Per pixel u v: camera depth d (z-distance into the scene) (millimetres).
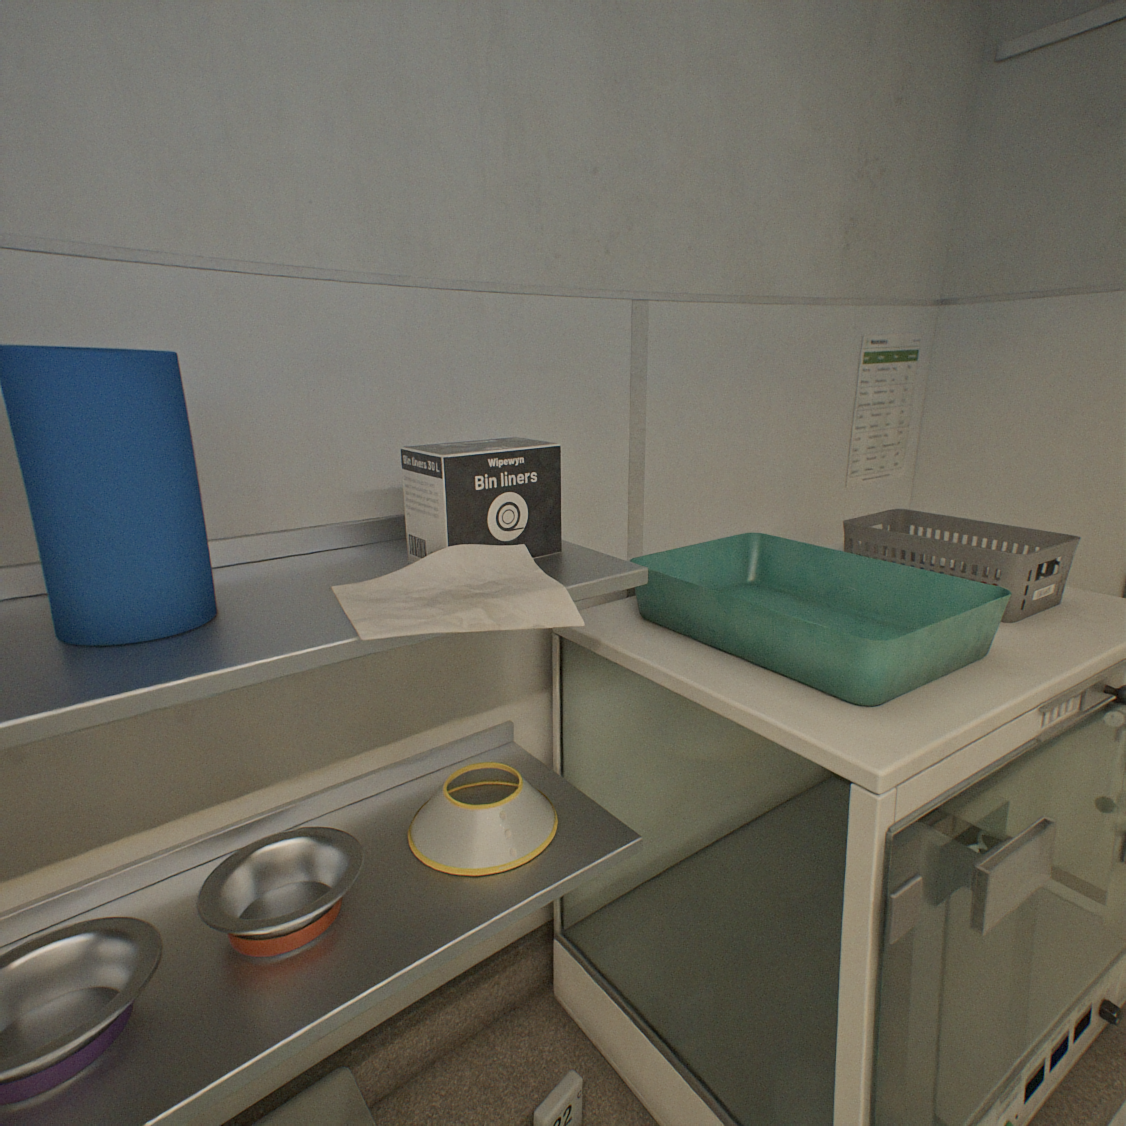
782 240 1300
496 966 1216
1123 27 1365
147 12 737
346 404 900
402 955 766
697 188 1163
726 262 1231
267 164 809
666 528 1274
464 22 904
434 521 804
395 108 874
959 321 1601
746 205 1232
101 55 723
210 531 841
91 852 845
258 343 832
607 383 1131
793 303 1348
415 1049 1151
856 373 1508
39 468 598
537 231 1010
